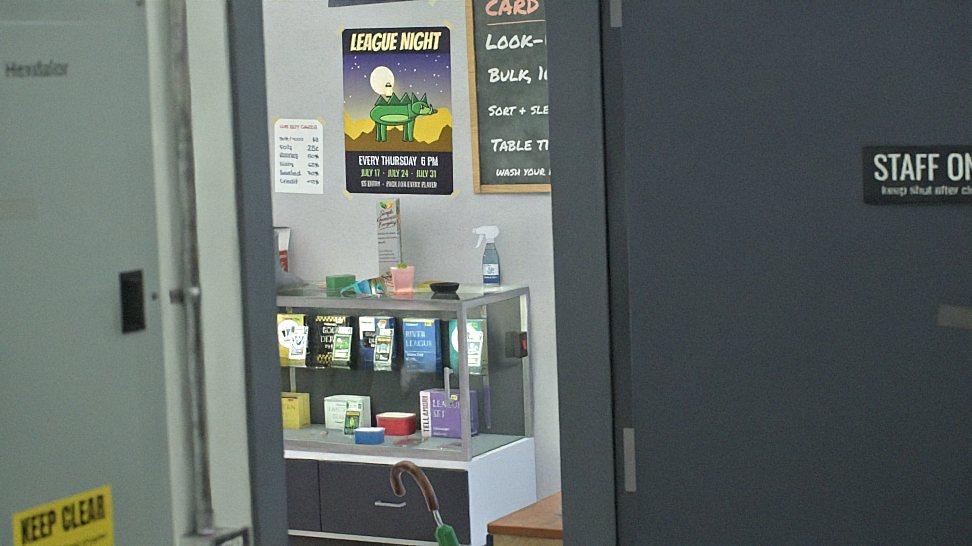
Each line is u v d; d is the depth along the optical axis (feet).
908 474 10.853
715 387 11.357
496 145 24.514
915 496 10.847
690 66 11.230
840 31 10.785
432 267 25.141
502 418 24.830
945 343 10.679
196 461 8.019
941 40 10.522
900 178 10.695
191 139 7.909
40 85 6.686
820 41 10.845
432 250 25.116
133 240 7.132
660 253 11.438
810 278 11.012
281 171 26.019
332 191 25.700
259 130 8.367
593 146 11.768
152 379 7.263
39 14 6.689
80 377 6.883
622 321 11.799
